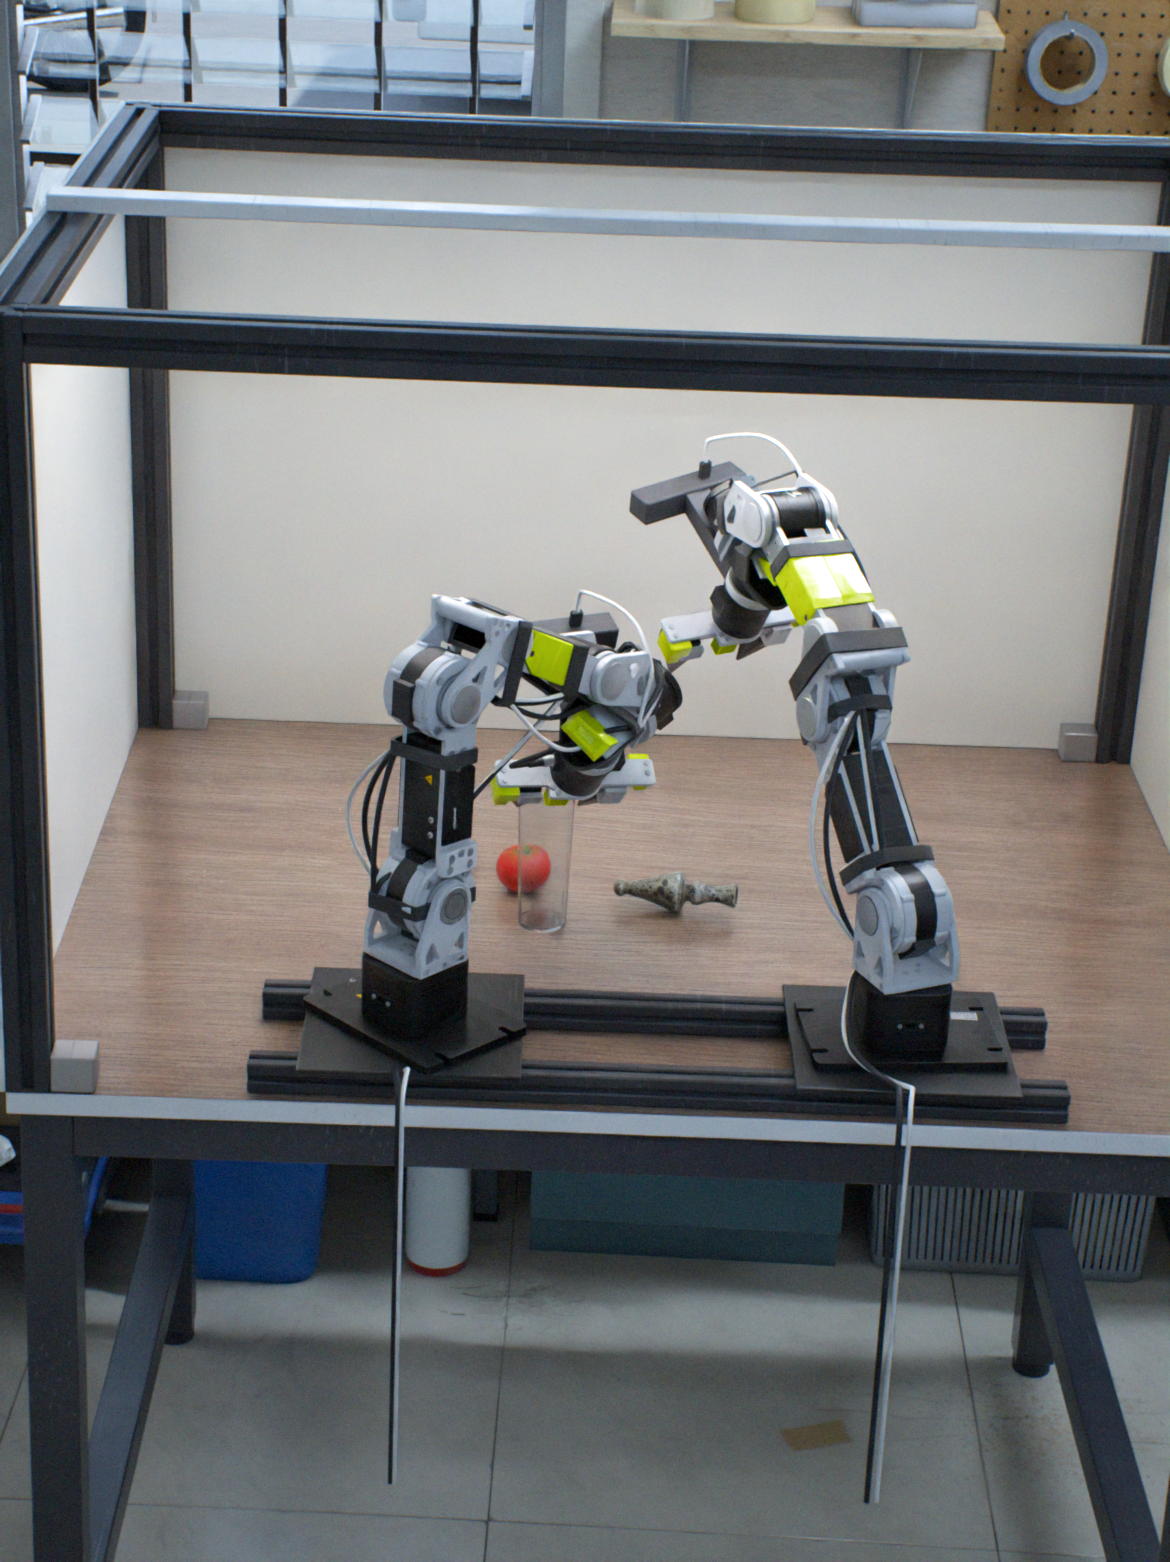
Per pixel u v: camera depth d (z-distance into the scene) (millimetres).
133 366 2444
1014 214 3303
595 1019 2859
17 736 2587
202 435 3415
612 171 3289
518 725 3554
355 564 3475
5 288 2507
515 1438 3683
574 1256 4063
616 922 3083
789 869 3218
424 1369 3810
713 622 2961
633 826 3308
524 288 3342
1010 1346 3907
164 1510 3534
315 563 3475
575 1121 2723
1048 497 3433
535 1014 2860
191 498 3445
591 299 3346
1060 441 3406
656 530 3454
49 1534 2924
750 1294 3994
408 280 3340
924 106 4044
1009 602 3484
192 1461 3621
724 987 2957
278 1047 2812
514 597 3489
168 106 3253
